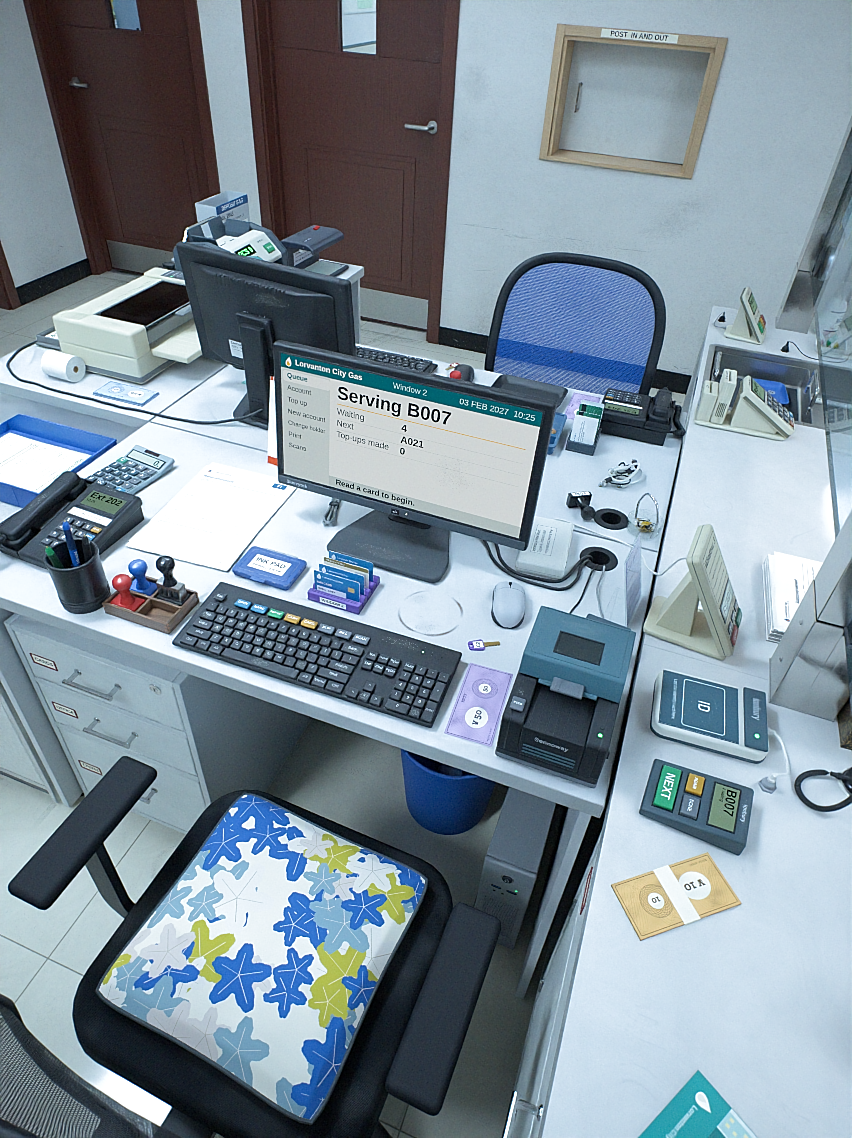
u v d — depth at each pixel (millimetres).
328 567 1249
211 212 2375
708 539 1124
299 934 1058
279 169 3782
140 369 1802
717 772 1011
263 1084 940
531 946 1369
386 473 1292
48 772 1676
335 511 1447
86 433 1747
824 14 2637
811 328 2283
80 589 1179
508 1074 1401
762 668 1165
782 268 3168
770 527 1460
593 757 958
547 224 3404
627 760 1019
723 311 2359
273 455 1573
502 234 3505
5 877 1644
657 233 3261
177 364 1931
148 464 1534
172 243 4318
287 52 3459
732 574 1341
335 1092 965
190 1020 981
